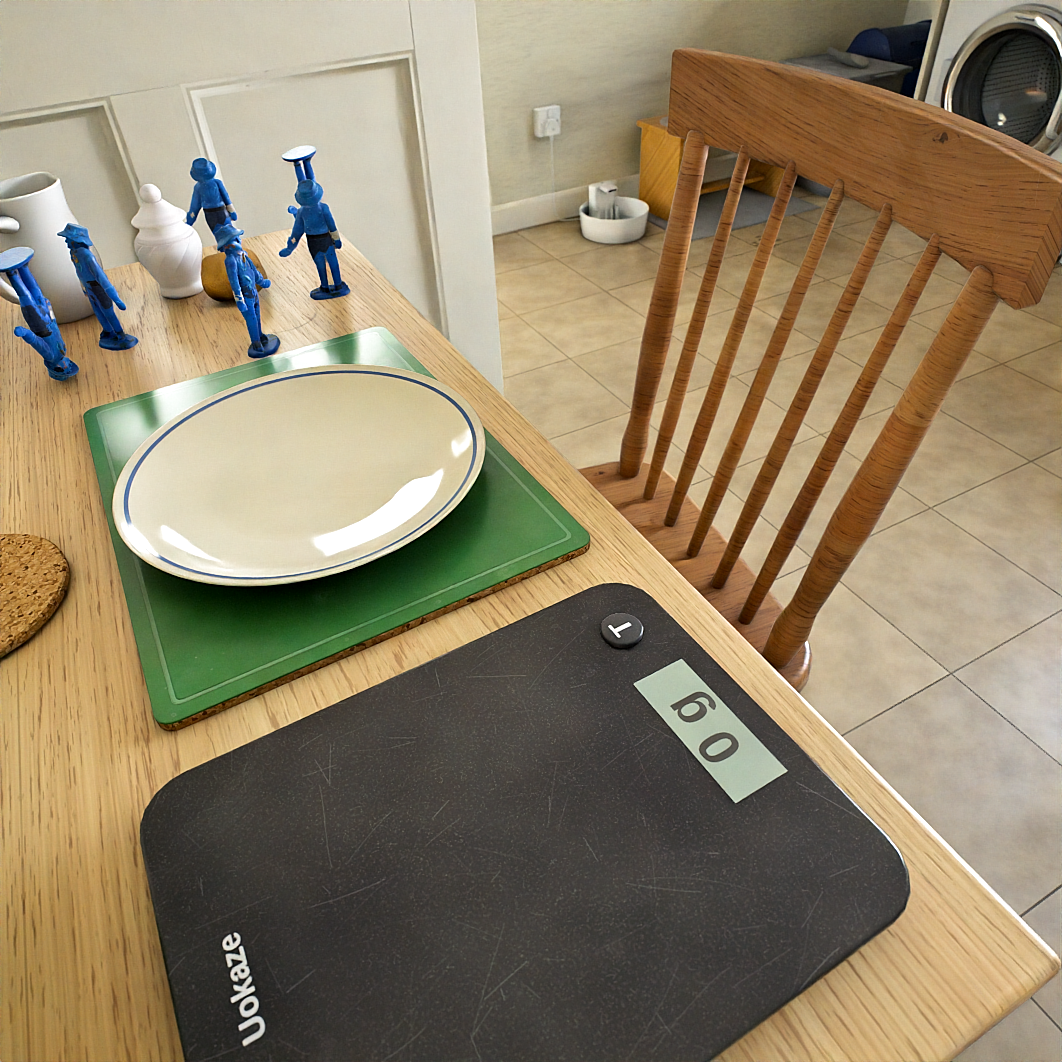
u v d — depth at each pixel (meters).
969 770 1.103
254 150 1.204
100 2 1.006
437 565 0.379
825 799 0.264
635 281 2.412
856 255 2.487
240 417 0.471
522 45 2.451
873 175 0.565
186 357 0.570
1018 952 0.240
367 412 0.473
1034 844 1.016
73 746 0.316
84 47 1.025
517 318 2.257
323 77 1.189
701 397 1.886
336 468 0.434
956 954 0.241
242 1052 0.215
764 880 0.244
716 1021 0.215
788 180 0.648
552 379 1.984
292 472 0.433
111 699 0.334
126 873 0.274
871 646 1.282
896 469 0.549
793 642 0.670
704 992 0.221
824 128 0.600
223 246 0.519
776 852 0.251
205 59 1.096
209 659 0.340
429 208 1.379
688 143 0.726
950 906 0.252
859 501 0.572
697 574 0.795
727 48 2.788
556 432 1.801
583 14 2.483
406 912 0.242
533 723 0.293
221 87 1.128
